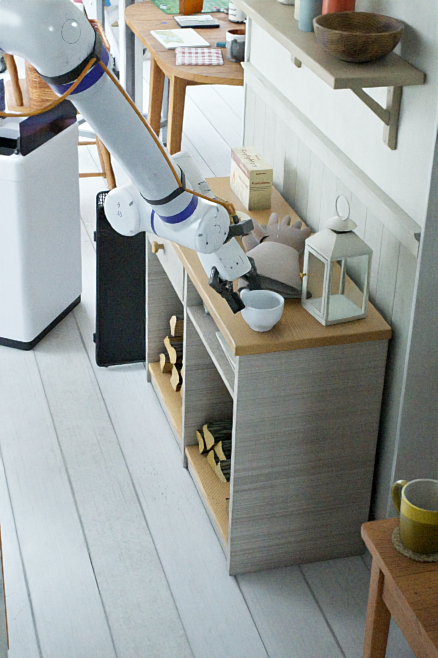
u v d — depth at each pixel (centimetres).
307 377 249.7
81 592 264.5
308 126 288.6
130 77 474.9
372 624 195.4
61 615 257.9
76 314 380.6
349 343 247.4
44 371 348.6
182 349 319.6
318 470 262.8
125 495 296.5
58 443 316.2
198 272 269.5
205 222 223.5
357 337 247.0
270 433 254.2
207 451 299.6
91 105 194.9
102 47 189.9
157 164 210.6
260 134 331.7
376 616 194.3
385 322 250.8
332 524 271.7
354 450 262.9
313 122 290.9
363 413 258.5
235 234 239.9
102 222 321.9
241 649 250.4
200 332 273.8
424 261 235.8
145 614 258.9
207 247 226.6
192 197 222.2
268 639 253.3
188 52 380.4
